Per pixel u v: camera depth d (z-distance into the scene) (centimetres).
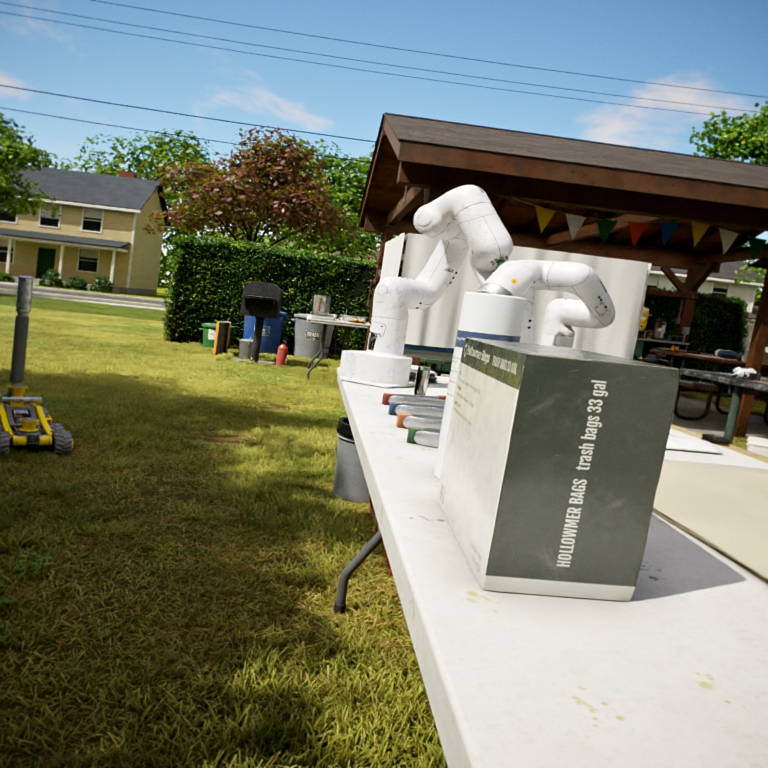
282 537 234.7
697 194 541.1
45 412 355.6
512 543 44.1
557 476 43.6
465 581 45.8
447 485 60.6
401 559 49.5
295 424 431.4
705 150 1299.4
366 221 938.8
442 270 160.2
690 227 940.5
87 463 293.3
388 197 917.5
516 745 28.7
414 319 375.4
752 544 59.1
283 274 984.0
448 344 380.6
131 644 155.3
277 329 939.3
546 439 43.2
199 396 515.6
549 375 42.7
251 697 137.6
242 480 294.0
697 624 42.9
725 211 583.5
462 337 71.5
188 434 379.4
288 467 321.5
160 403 460.3
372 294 997.2
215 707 131.1
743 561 54.8
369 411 115.5
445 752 32.8
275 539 231.1
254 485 282.7
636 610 44.0
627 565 44.8
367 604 186.4
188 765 119.1
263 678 145.5
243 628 166.6
